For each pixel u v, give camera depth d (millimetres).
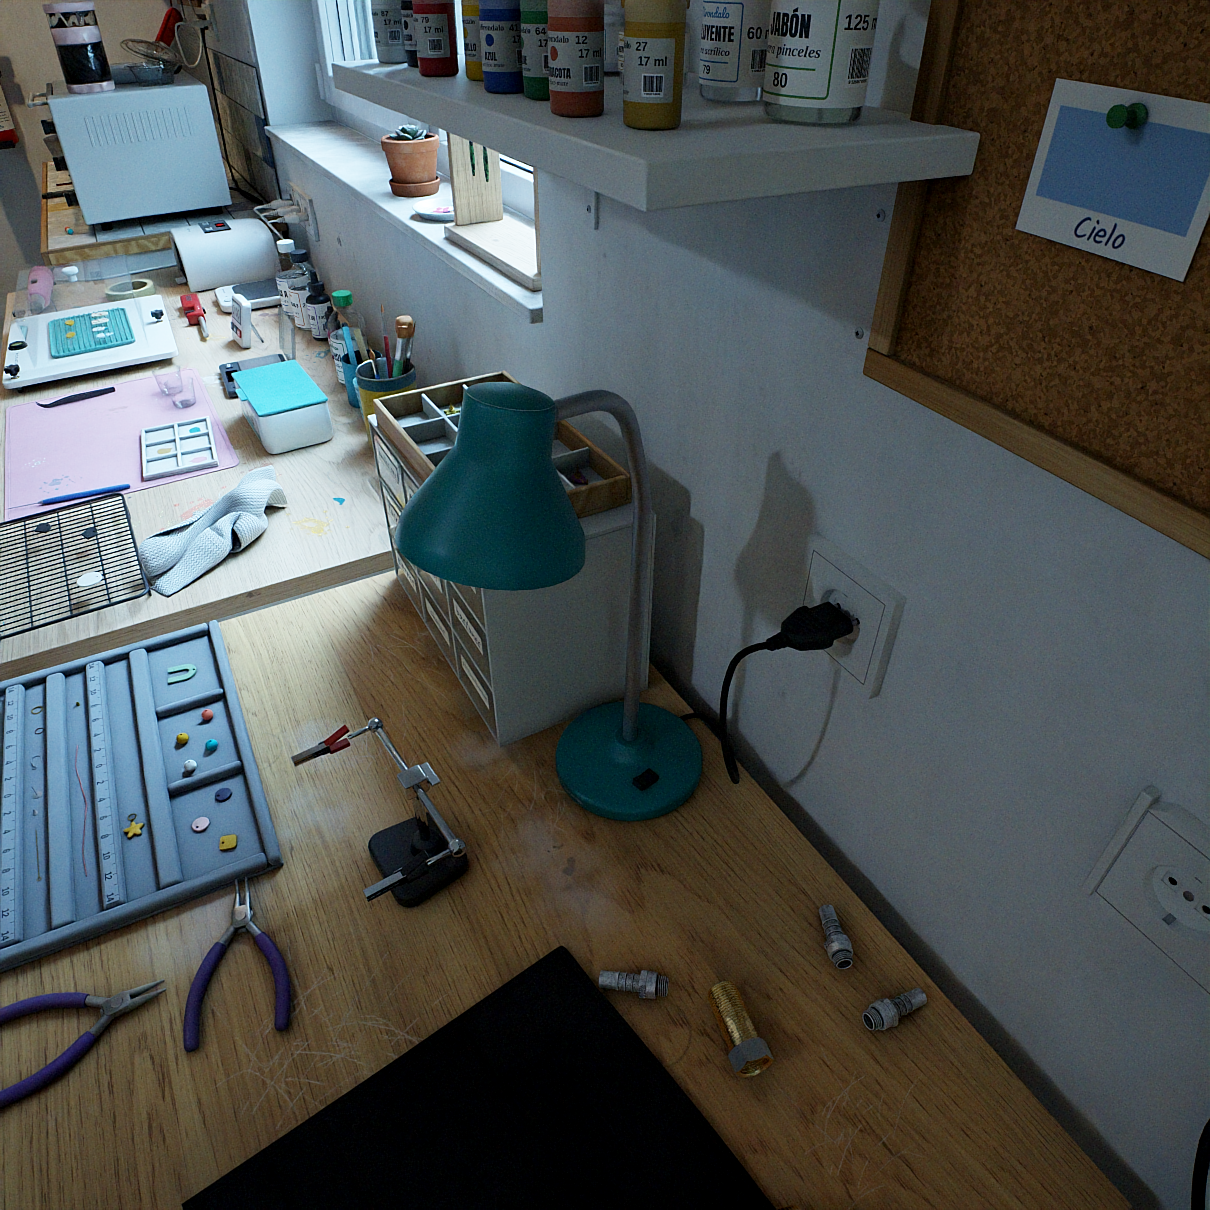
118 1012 532
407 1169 465
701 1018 542
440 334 1178
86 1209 446
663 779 678
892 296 433
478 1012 539
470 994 554
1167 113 295
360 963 570
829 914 589
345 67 575
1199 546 331
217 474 1096
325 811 671
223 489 1066
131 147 1784
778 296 538
